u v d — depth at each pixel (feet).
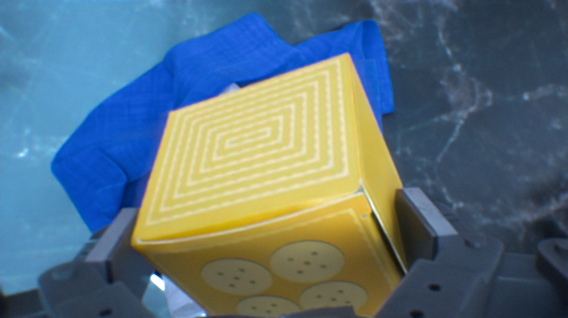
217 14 1.217
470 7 1.316
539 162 1.201
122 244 0.416
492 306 0.357
